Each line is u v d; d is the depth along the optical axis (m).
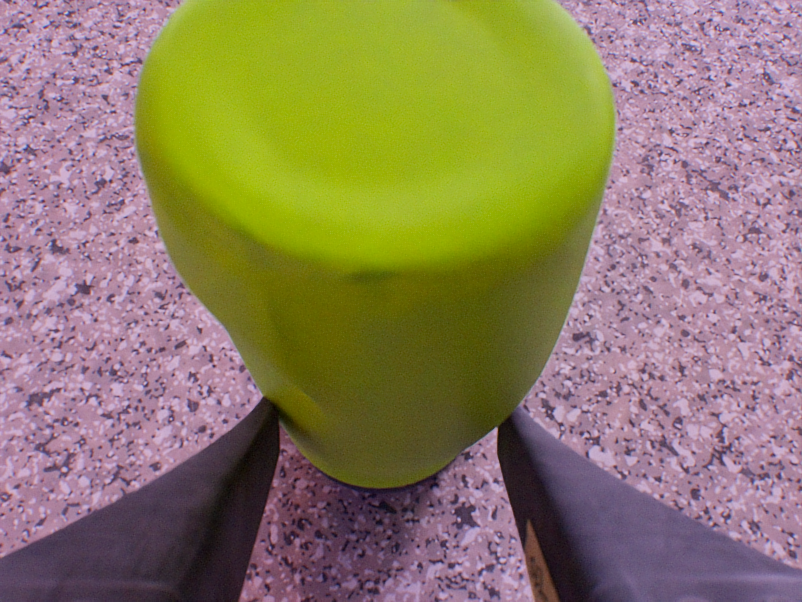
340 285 0.069
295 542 0.185
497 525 0.189
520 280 0.074
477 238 0.071
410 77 0.081
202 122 0.076
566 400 0.206
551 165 0.075
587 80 0.081
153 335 0.210
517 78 0.082
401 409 0.093
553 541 0.100
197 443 0.196
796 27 0.282
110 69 0.257
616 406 0.206
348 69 0.081
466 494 0.192
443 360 0.082
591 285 0.224
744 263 0.230
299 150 0.076
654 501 0.102
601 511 0.099
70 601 0.077
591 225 0.082
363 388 0.086
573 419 0.203
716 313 0.221
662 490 0.195
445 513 0.190
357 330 0.074
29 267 0.219
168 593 0.080
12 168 0.235
